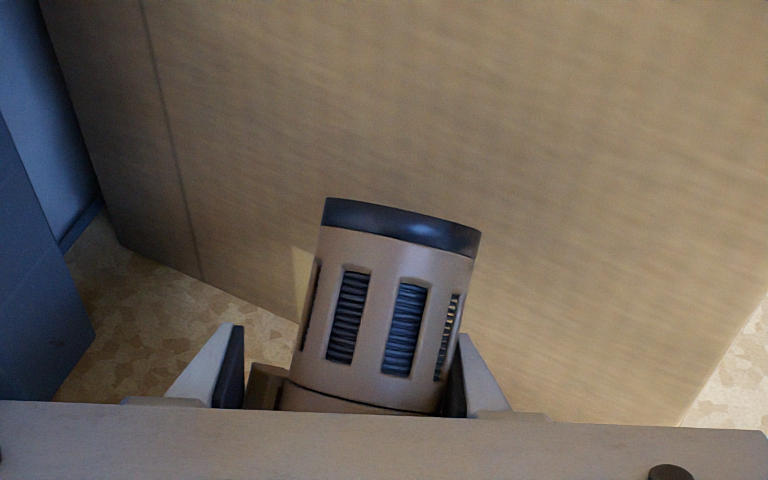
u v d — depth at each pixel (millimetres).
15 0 267
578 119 193
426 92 206
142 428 138
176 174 275
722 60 168
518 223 227
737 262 206
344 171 240
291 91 225
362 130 225
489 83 196
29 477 127
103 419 140
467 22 186
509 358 275
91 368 304
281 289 301
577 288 237
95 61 248
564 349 260
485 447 140
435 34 192
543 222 223
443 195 231
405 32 195
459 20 187
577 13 174
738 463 141
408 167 228
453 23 188
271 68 221
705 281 215
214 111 243
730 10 160
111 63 246
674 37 169
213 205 279
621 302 233
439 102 207
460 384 184
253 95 232
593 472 136
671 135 186
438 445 140
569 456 140
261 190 262
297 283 294
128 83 250
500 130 205
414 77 204
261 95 230
